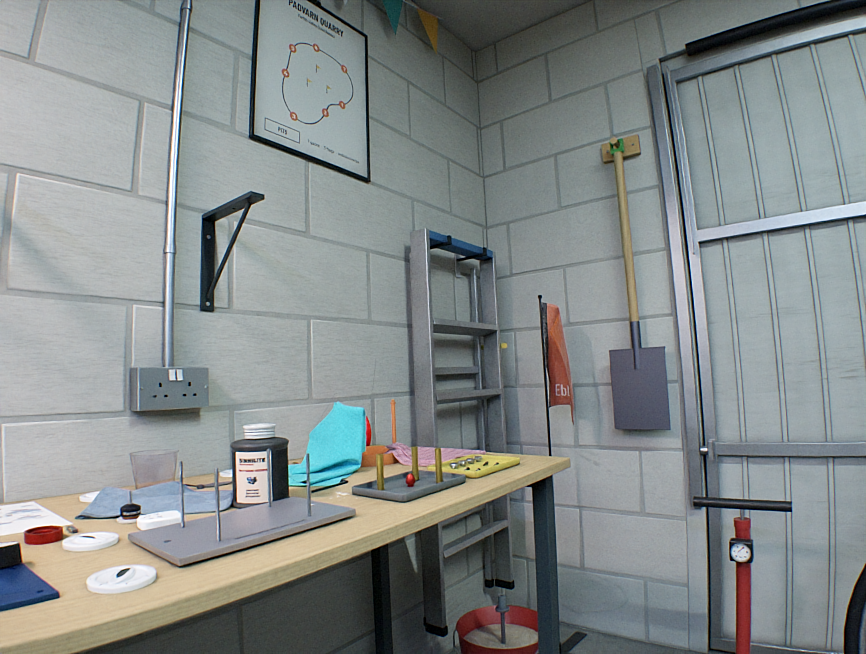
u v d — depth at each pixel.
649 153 1.697
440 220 1.837
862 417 1.312
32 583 0.416
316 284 1.349
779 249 1.474
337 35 1.489
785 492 1.421
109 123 0.953
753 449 1.468
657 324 1.656
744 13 1.506
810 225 1.422
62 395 0.852
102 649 0.840
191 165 1.094
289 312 1.271
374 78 1.619
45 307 0.843
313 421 1.297
